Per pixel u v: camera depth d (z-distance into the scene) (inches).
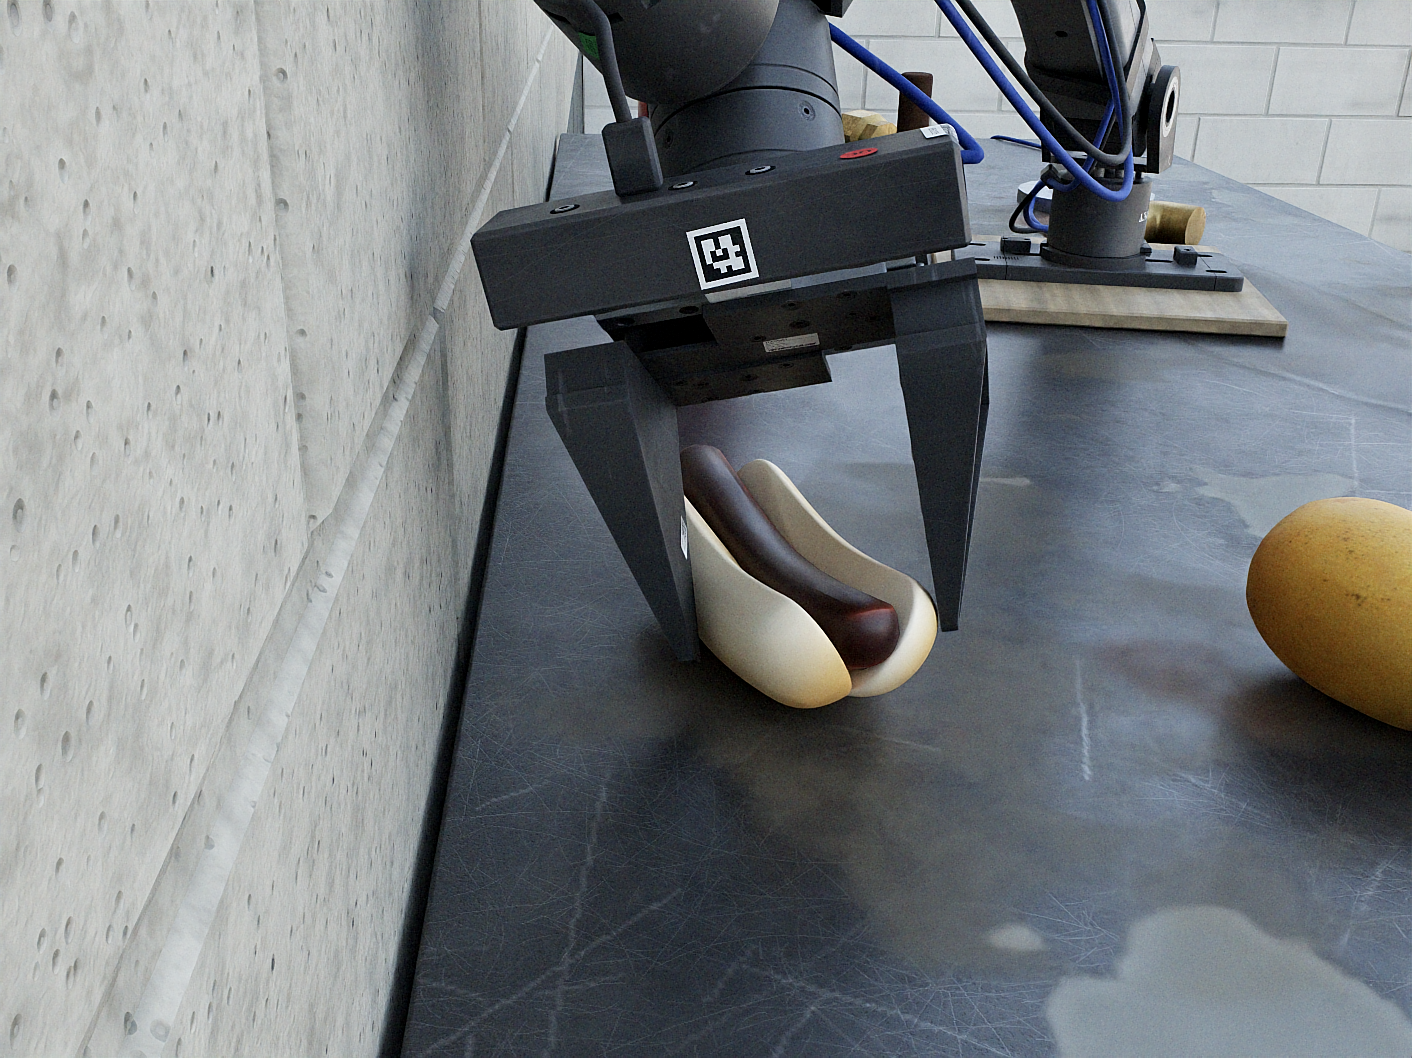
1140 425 27.33
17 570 4.83
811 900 13.94
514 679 17.80
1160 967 13.15
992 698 17.63
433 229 16.51
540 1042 12.11
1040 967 13.12
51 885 5.12
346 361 10.79
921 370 15.01
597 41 13.20
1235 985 12.95
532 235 13.56
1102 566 21.31
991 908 13.88
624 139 13.52
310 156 9.55
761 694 17.59
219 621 7.38
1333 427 27.47
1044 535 22.34
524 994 12.64
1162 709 17.47
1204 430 27.14
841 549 17.90
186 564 6.80
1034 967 13.12
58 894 5.18
